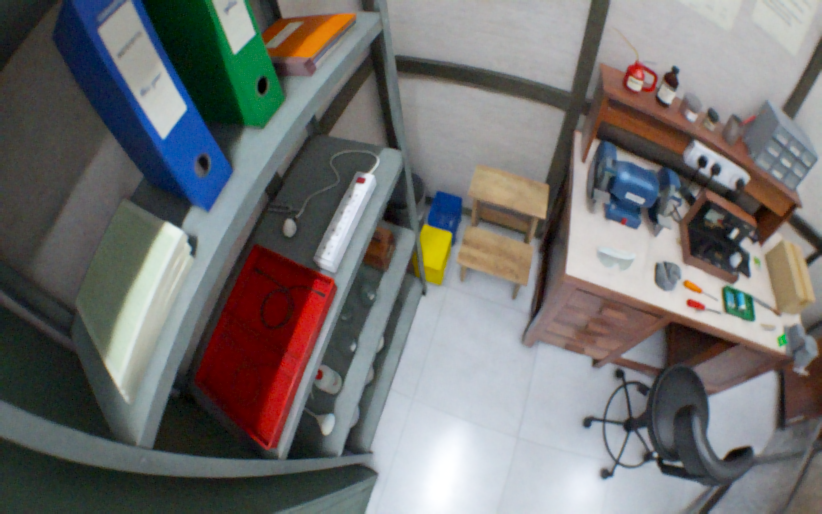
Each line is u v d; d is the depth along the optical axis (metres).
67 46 0.154
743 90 0.660
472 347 1.635
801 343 0.552
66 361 0.265
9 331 0.134
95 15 0.130
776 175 0.644
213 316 0.782
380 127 1.661
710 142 0.743
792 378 0.987
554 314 1.202
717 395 1.278
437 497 1.297
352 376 1.083
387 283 1.243
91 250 0.372
